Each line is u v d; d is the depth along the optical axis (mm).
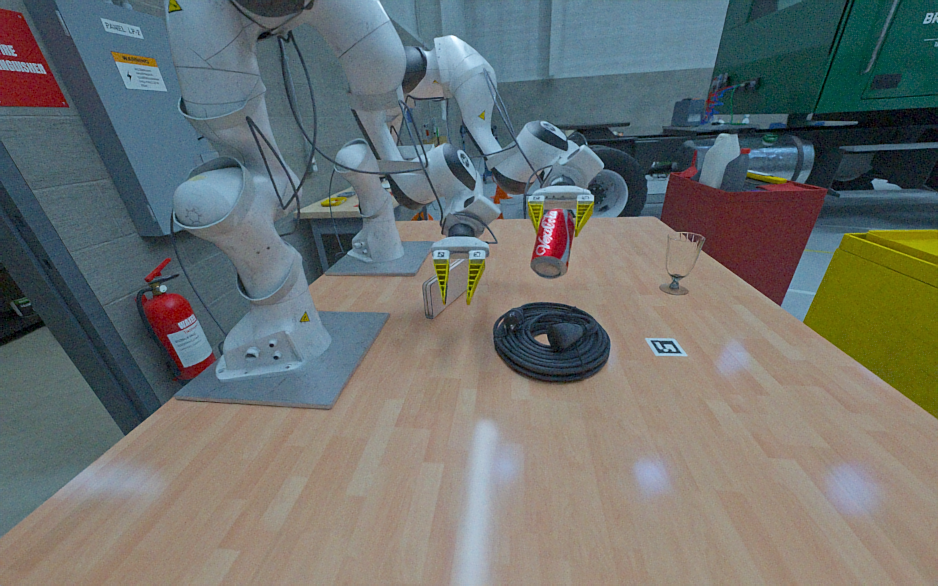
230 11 481
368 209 1137
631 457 490
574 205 697
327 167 2686
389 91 597
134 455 538
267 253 604
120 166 1208
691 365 657
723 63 4683
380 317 859
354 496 459
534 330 772
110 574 392
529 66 11987
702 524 406
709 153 1888
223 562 397
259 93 540
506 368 678
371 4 525
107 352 1234
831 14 3106
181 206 496
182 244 1501
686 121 4168
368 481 478
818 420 529
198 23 461
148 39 1255
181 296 1351
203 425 586
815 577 356
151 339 1373
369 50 542
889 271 962
